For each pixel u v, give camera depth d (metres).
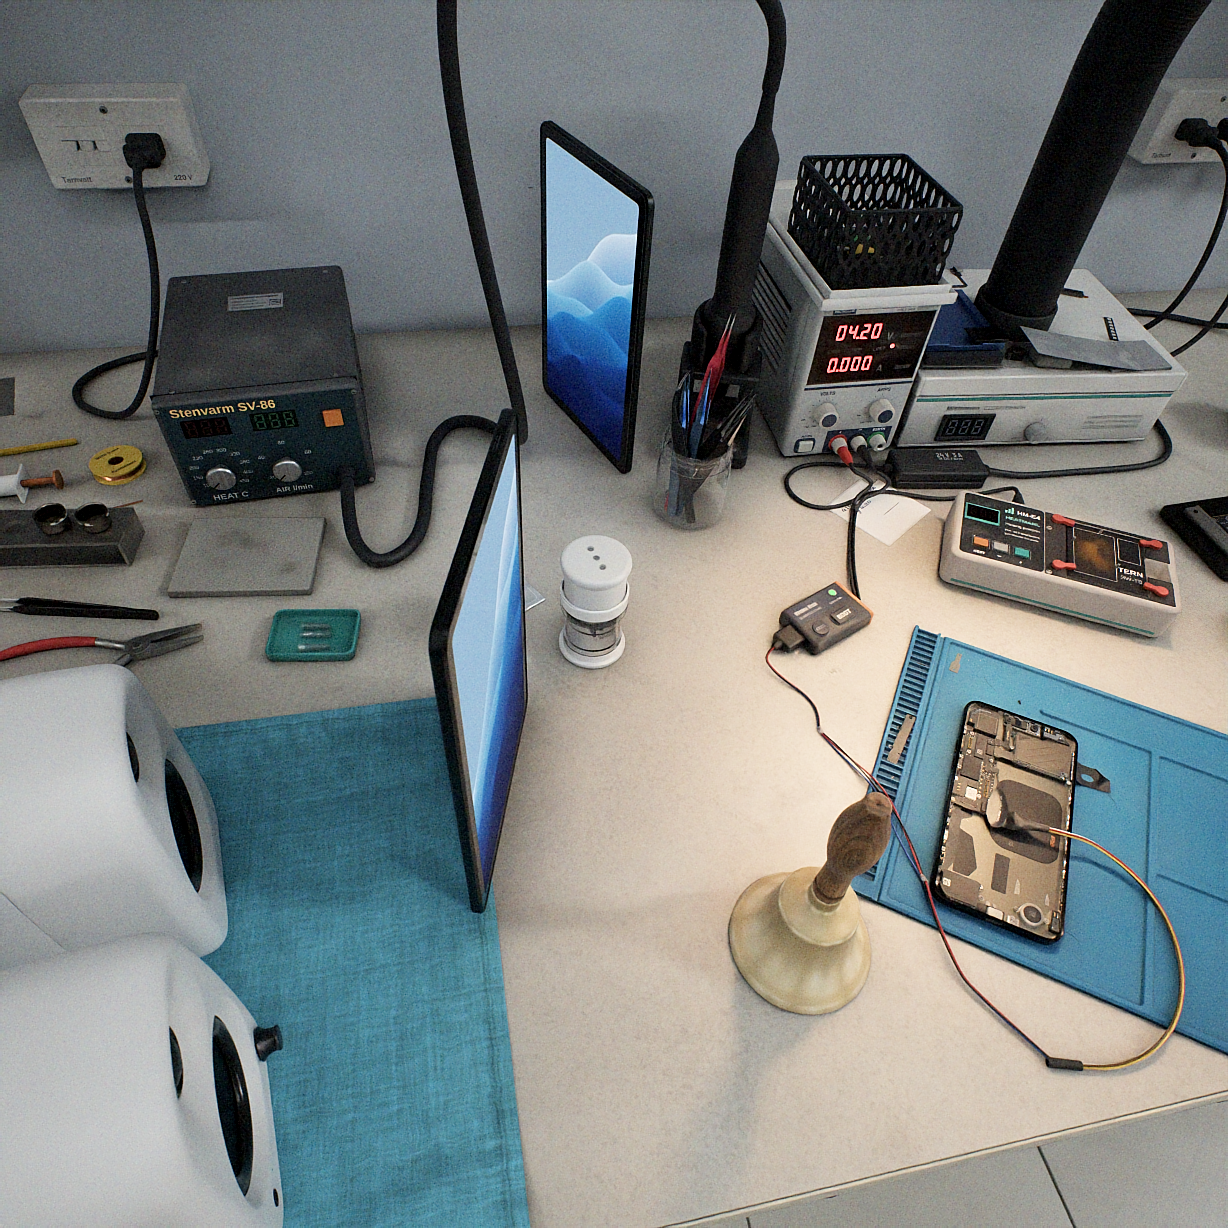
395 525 0.713
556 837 0.535
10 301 0.814
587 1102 0.439
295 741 0.569
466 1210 0.402
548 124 0.662
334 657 0.611
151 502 0.715
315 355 0.687
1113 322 0.840
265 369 0.670
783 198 0.806
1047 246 0.744
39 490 0.717
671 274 0.928
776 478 0.782
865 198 0.802
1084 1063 0.461
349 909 0.496
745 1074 0.451
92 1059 0.289
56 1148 0.273
